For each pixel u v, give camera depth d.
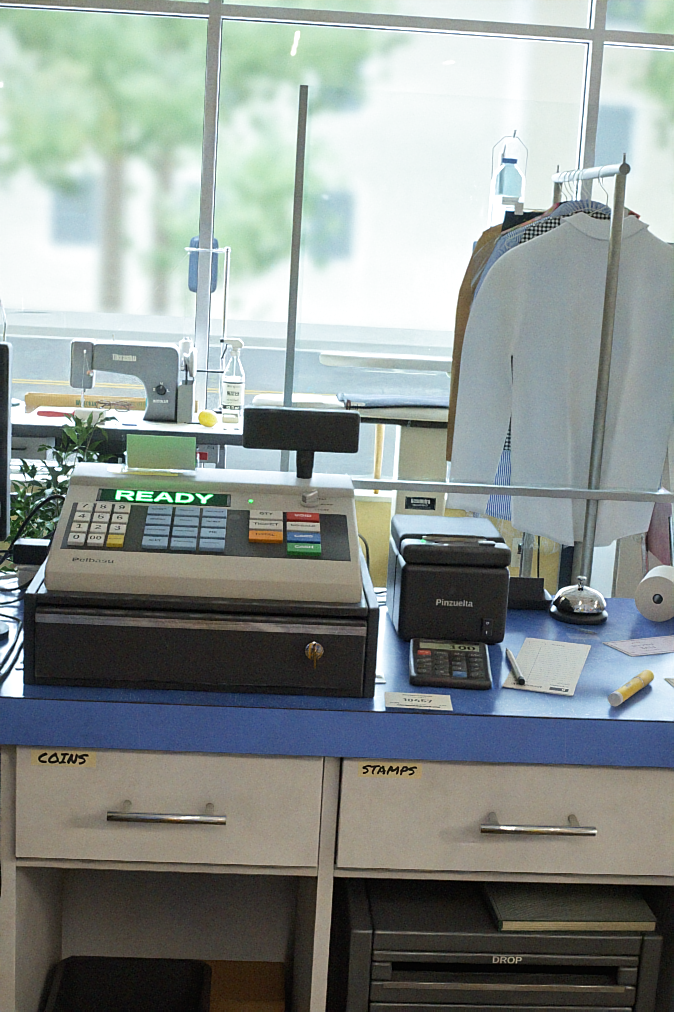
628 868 1.733
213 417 4.904
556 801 1.712
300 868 1.733
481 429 3.430
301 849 1.707
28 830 1.686
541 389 3.402
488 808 1.709
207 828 1.696
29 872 1.833
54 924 2.120
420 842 1.713
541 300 3.357
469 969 2.228
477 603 1.918
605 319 3.253
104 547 1.714
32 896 1.870
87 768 1.675
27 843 1.689
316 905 1.743
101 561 1.684
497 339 3.377
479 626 1.925
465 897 1.909
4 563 5.454
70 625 1.649
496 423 3.414
